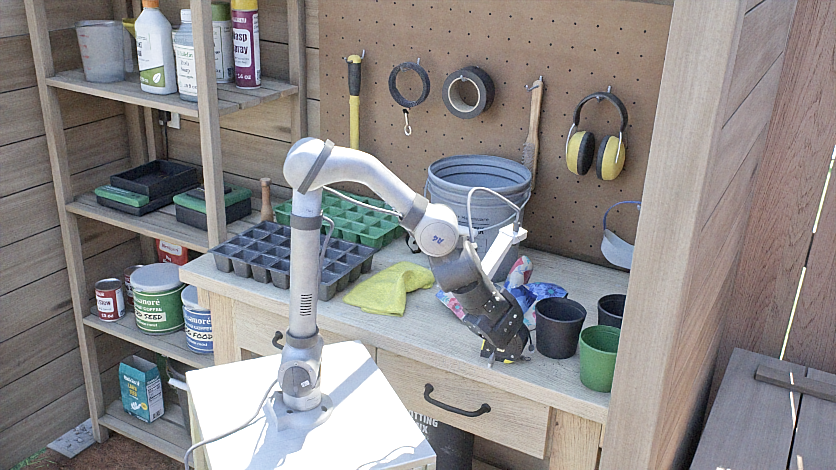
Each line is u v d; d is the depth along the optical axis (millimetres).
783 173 1721
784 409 1615
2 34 2078
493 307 1334
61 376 2503
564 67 1774
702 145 950
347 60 2050
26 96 2177
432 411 1636
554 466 1552
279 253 1838
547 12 1751
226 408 1381
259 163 2356
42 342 2409
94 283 2533
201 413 1366
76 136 2347
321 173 1167
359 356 1547
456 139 1971
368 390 1445
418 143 2029
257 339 1827
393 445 1306
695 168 963
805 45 1619
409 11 1915
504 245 1377
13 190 2207
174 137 2495
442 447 2132
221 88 2081
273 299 1710
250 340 1840
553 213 1909
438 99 1958
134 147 2522
